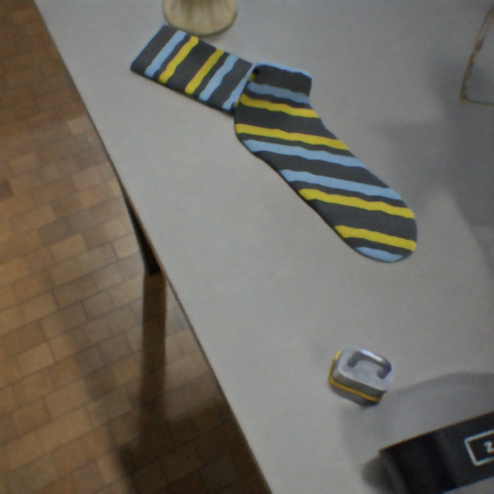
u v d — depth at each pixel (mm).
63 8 597
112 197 1363
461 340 449
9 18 1614
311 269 472
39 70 1533
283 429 413
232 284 463
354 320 453
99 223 1330
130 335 1210
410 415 421
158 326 1221
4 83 1508
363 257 479
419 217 499
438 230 494
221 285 463
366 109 552
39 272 1268
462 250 486
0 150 1412
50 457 1096
